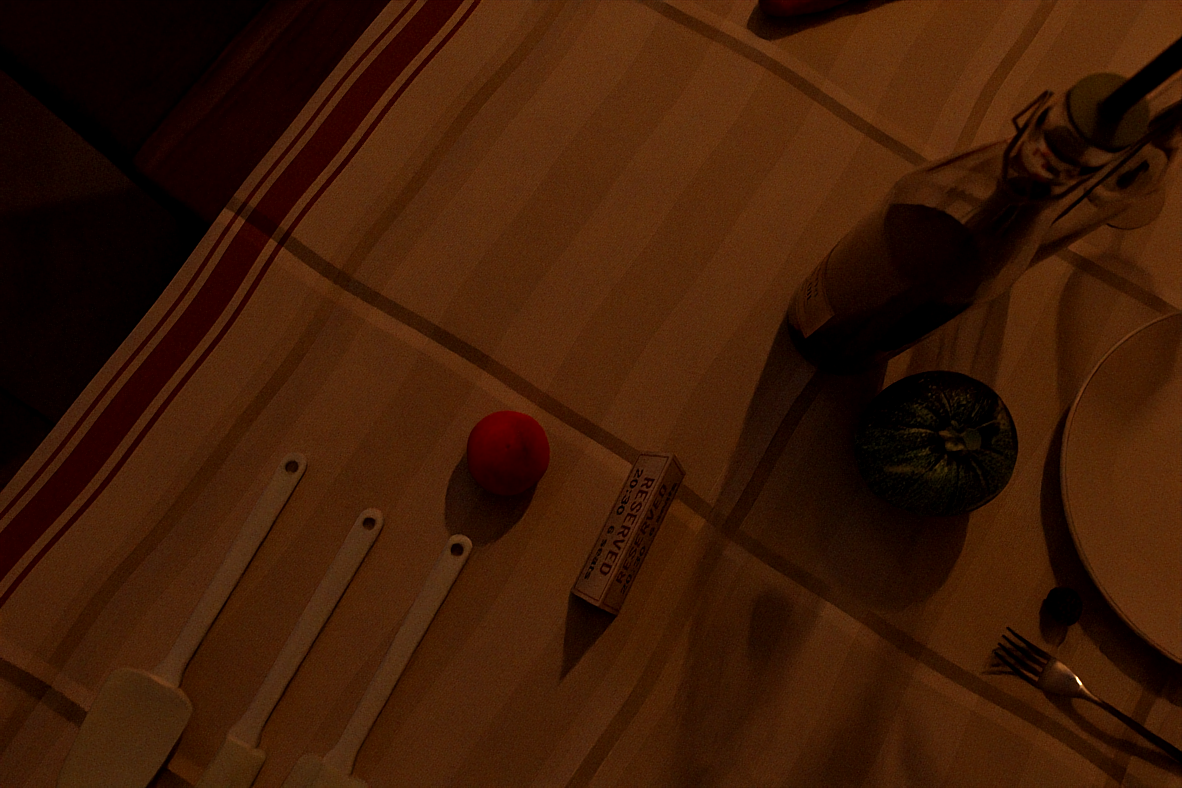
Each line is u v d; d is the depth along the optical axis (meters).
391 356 0.637
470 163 0.668
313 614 0.593
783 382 0.647
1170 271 0.679
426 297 0.646
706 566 0.619
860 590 0.621
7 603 0.588
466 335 0.642
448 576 0.603
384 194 0.660
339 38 1.012
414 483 0.620
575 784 0.588
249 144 0.979
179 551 0.604
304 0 1.020
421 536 0.614
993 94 0.700
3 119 1.443
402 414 0.629
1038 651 0.617
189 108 0.981
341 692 0.592
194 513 0.609
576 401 0.637
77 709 0.582
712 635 0.611
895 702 0.608
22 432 1.350
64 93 0.861
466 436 0.628
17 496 0.601
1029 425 0.650
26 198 1.420
